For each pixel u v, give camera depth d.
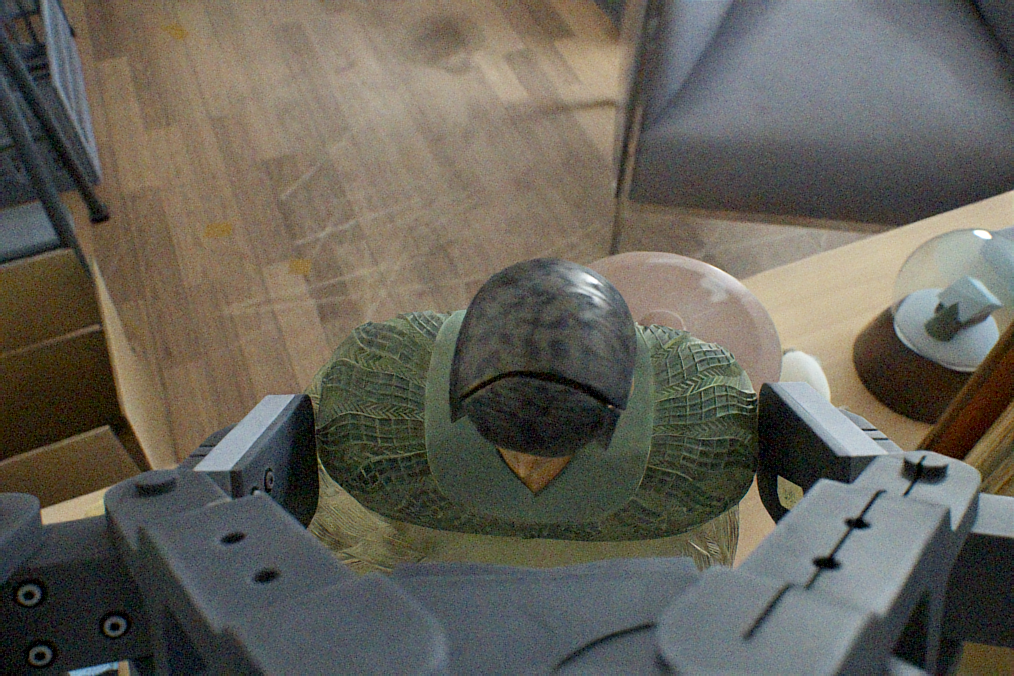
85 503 0.476
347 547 0.181
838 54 1.213
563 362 0.100
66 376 1.242
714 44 1.267
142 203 1.690
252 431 0.127
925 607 0.082
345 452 0.139
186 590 0.071
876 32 1.234
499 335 0.102
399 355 0.139
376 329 0.145
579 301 0.104
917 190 1.205
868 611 0.061
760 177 1.217
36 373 1.213
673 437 0.135
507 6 2.160
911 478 0.102
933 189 1.201
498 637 0.074
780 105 1.187
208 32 2.055
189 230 1.648
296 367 1.454
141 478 0.104
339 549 0.182
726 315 0.371
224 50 2.012
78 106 1.723
